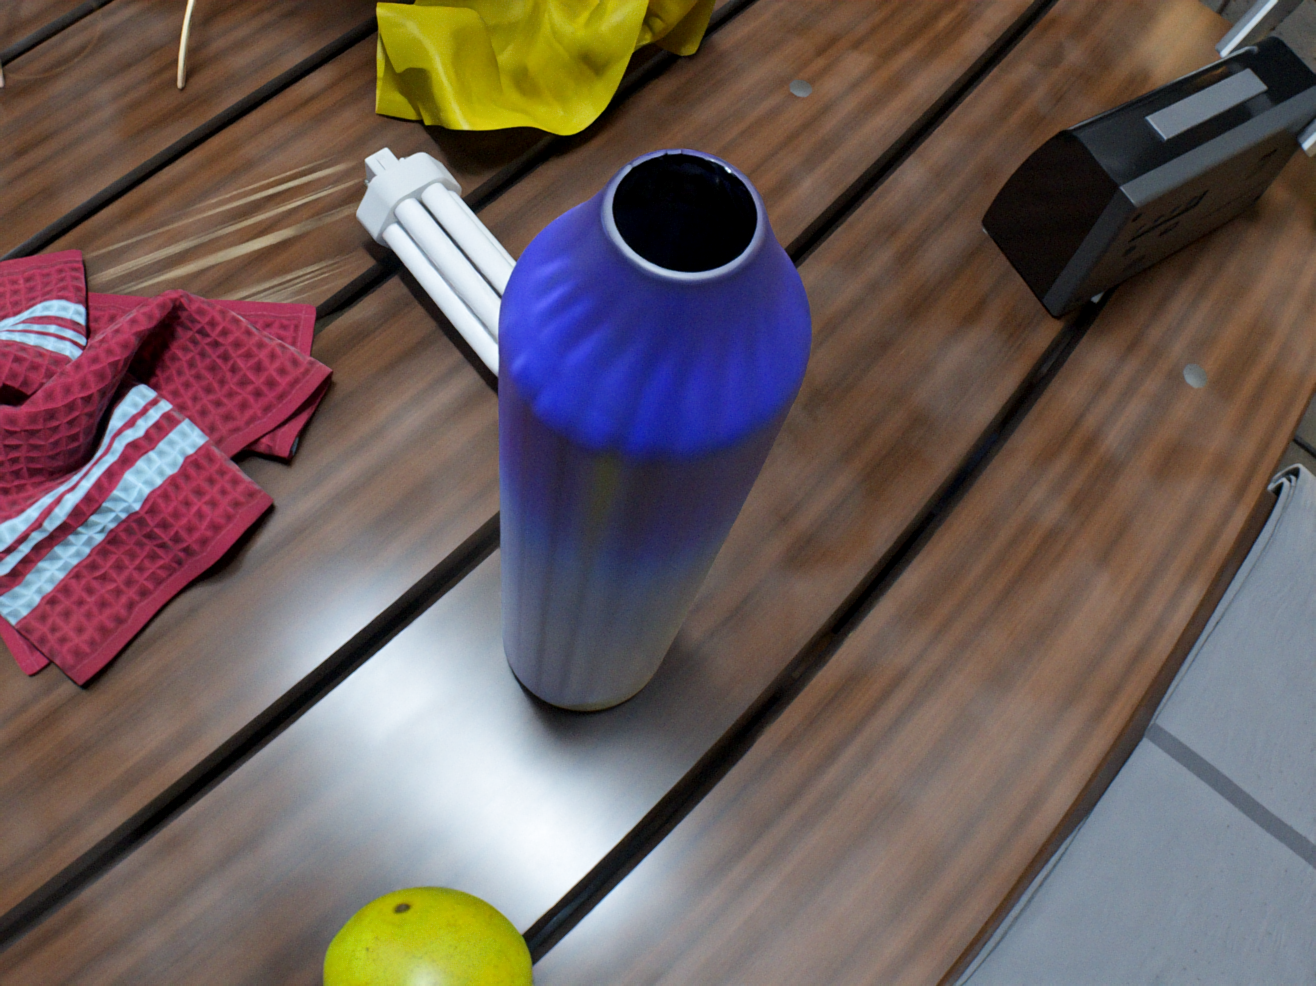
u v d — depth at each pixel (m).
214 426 0.465
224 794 0.378
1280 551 0.736
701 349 0.198
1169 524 0.464
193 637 0.418
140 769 0.381
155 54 0.619
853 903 0.362
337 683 0.413
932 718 0.410
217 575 0.436
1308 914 0.564
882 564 0.456
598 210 0.201
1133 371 0.516
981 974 0.562
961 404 0.504
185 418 0.458
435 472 0.473
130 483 0.420
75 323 0.484
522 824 0.380
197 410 0.469
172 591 0.424
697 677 0.421
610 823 0.382
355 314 0.520
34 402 0.414
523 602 0.322
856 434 0.493
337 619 0.428
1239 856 0.597
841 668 0.424
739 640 0.431
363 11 0.647
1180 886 0.587
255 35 0.631
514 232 0.555
